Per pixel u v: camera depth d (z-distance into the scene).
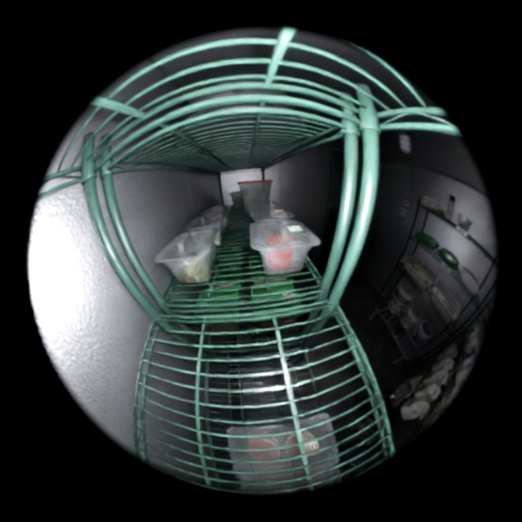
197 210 0.637
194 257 0.377
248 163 0.719
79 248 0.054
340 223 0.201
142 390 0.088
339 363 0.982
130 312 0.168
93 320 0.065
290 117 0.132
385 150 0.633
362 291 1.785
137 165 0.152
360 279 2.021
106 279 0.118
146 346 0.166
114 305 0.128
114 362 0.072
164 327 0.242
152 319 0.237
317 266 2.078
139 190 0.201
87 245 0.073
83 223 0.057
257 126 0.165
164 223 0.342
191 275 0.331
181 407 0.164
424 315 0.649
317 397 0.291
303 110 0.456
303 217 1.541
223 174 1.137
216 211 1.064
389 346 0.916
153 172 0.239
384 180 1.108
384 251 1.450
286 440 0.123
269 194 1.335
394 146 0.447
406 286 0.927
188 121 0.079
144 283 0.211
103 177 0.067
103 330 0.081
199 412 0.088
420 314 0.671
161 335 0.252
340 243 0.218
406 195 0.829
